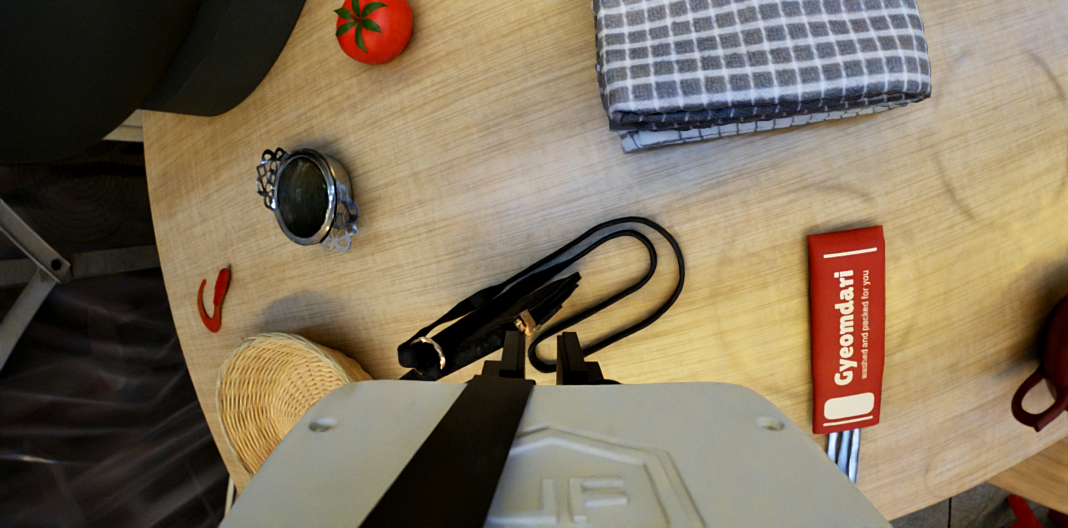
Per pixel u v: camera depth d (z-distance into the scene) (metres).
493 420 0.072
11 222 0.428
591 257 0.293
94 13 0.153
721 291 0.275
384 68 0.329
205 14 0.263
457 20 0.316
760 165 0.272
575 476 0.062
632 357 0.286
